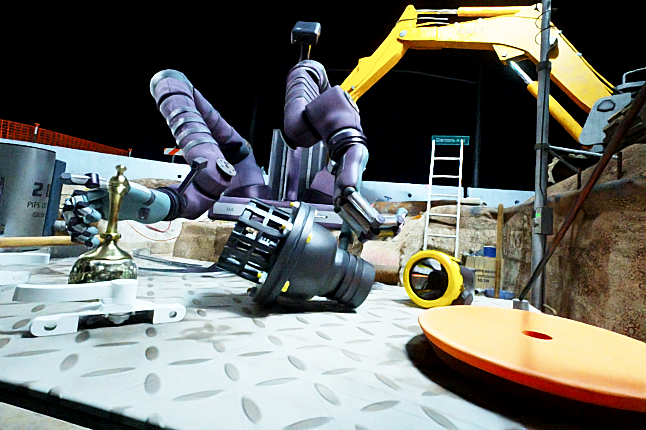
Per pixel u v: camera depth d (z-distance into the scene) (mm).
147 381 175
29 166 562
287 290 321
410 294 400
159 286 390
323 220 1009
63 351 202
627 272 1691
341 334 275
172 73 802
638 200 1725
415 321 331
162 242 3259
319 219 1009
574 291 2108
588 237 2035
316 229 339
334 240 344
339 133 504
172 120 692
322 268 320
